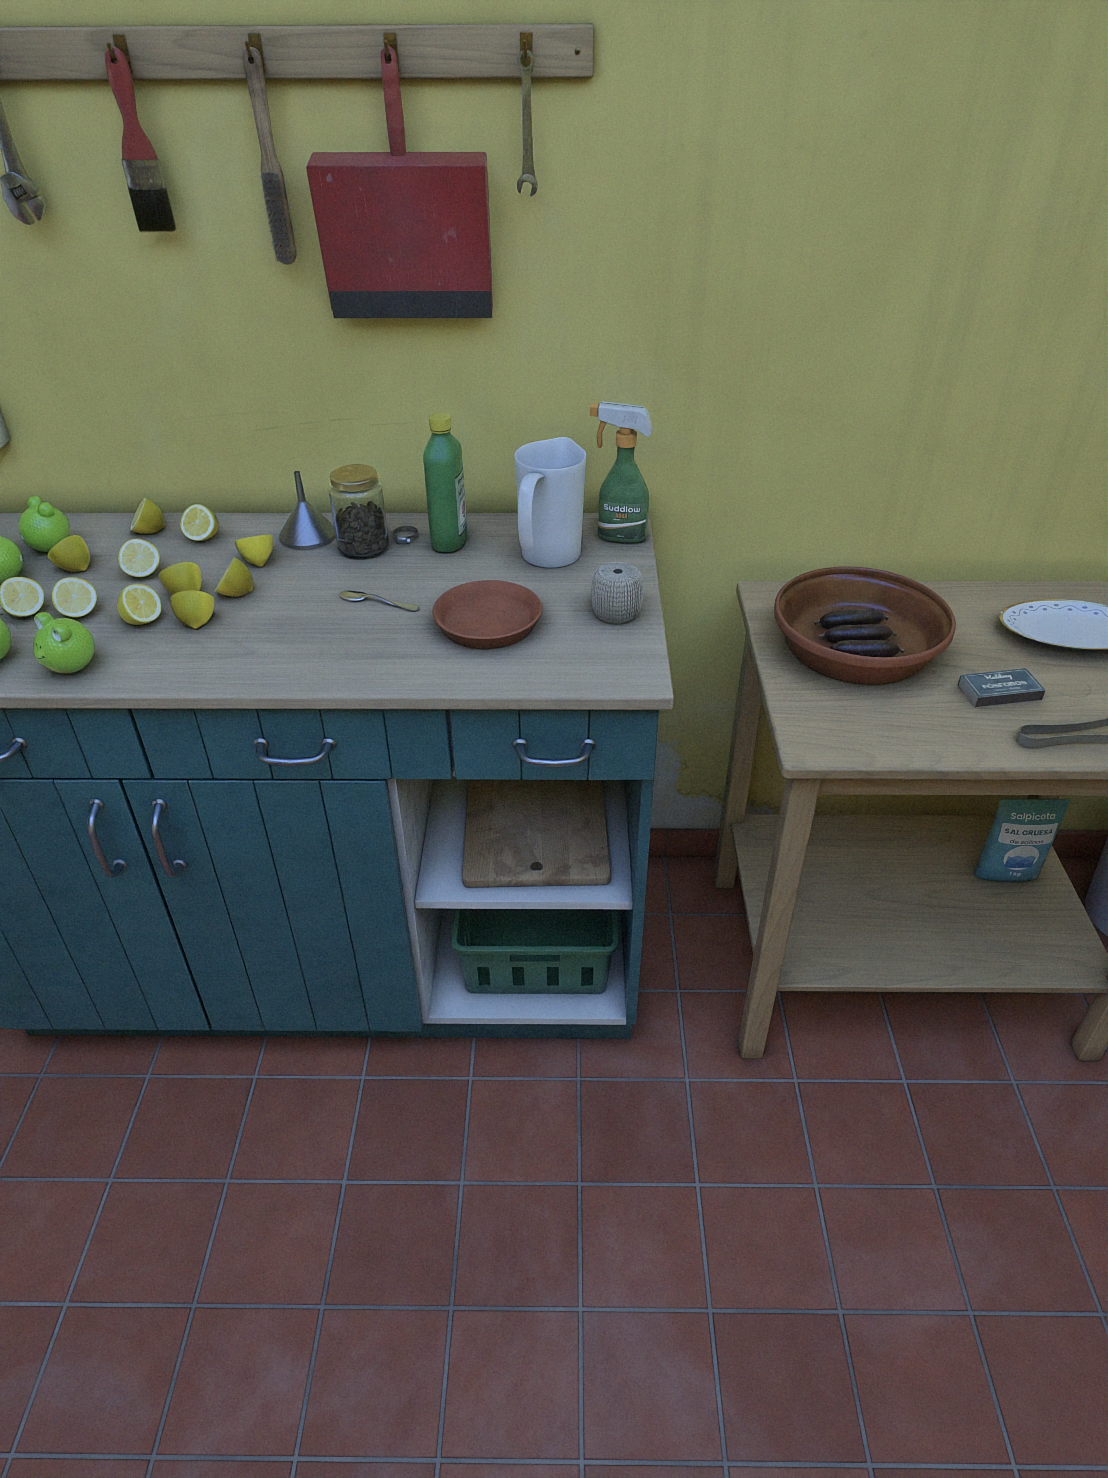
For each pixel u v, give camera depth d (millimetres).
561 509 1564
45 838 1566
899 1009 2002
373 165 1394
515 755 1450
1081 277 1546
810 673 1610
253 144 1447
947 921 1915
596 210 1495
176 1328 1559
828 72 1385
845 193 1477
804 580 1721
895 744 1473
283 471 1758
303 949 1726
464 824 1836
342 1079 1889
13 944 1726
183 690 1382
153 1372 1512
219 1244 1657
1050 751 1459
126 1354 1531
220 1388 1495
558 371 1644
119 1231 1674
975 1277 1610
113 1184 1735
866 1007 2006
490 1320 1565
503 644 1450
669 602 1914
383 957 1737
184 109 1421
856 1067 1903
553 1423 1458
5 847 1579
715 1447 1435
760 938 1723
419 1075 1895
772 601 1778
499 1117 1828
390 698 1371
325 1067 1909
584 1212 1694
